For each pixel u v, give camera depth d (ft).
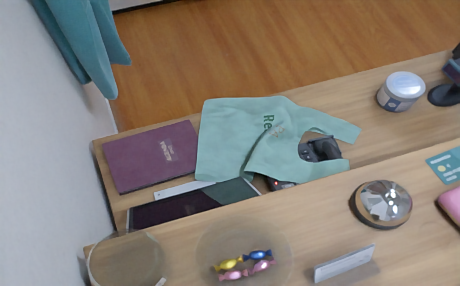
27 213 1.585
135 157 3.231
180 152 3.253
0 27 2.157
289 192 2.100
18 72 2.178
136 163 3.206
